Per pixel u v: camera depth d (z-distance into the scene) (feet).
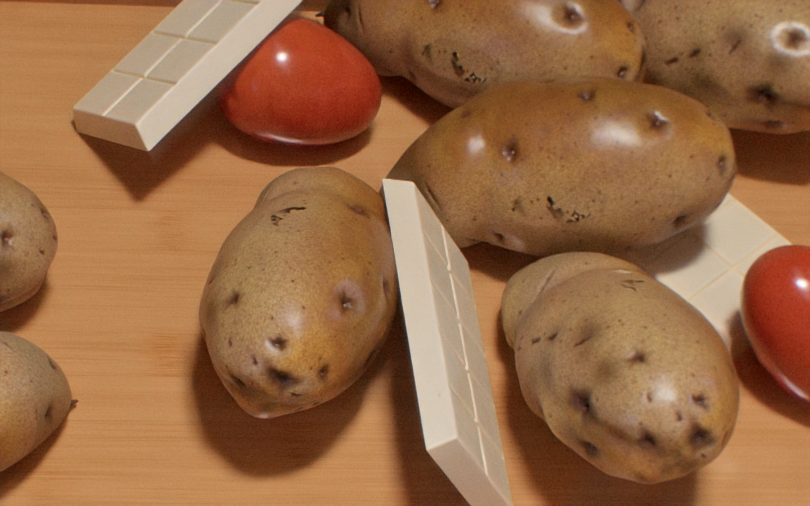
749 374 2.923
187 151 3.060
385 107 3.144
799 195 3.120
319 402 2.651
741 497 2.805
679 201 2.820
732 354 2.927
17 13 3.184
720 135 2.831
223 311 2.627
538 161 2.817
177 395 2.816
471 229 2.891
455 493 2.768
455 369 2.685
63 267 2.920
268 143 3.082
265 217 2.718
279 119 2.969
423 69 3.045
